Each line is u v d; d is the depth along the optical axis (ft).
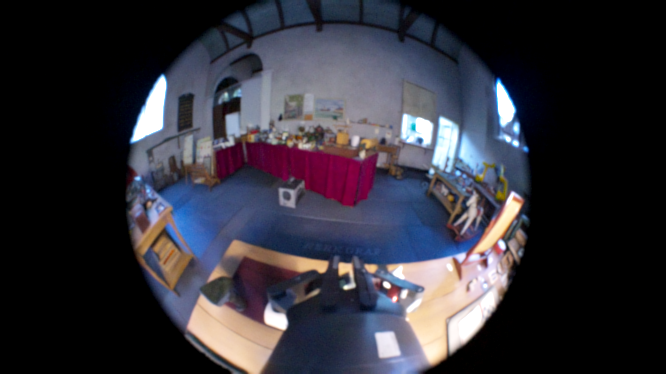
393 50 6.743
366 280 0.312
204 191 7.210
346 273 1.393
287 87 10.230
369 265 1.485
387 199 7.685
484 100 3.544
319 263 1.505
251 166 11.692
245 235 4.656
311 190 8.164
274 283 1.187
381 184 9.471
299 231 5.217
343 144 6.632
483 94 3.242
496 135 3.672
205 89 9.285
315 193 7.884
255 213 5.921
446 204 6.060
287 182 6.910
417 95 8.879
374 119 11.056
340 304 0.239
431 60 5.953
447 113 8.891
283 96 10.724
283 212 6.185
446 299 0.799
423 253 4.163
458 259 1.192
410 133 21.668
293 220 5.758
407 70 7.749
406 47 6.019
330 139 8.107
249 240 4.478
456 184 5.520
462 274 0.955
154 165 4.803
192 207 5.463
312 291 0.364
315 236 5.049
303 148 6.930
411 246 4.554
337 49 7.727
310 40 7.167
